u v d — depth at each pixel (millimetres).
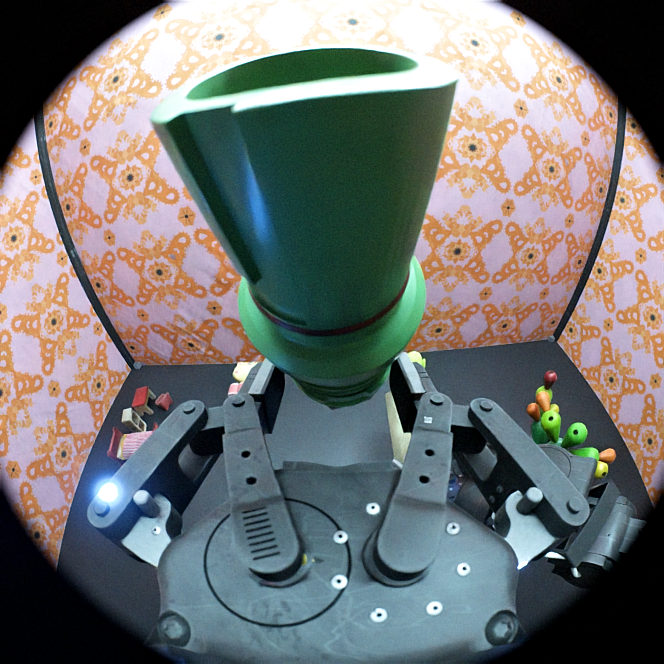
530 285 561
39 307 327
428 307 596
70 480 335
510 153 359
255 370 119
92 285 488
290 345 70
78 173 311
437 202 436
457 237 483
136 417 483
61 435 350
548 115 288
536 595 191
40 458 268
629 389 374
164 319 576
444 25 206
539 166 366
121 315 557
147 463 58
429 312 606
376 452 476
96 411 488
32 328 306
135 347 632
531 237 475
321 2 188
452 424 82
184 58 228
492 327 649
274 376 113
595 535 85
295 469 64
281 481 59
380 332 70
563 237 468
